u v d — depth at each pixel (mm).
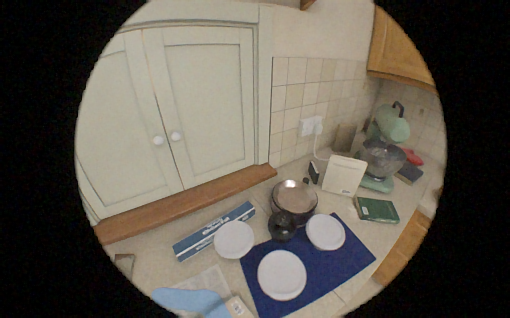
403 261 795
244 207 621
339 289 411
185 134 563
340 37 743
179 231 574
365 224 598
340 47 774
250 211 611
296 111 793
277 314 362
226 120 628
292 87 711
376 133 842
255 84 613
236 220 575
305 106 813
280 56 617
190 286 418
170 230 574
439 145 917
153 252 496
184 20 399
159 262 470
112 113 410
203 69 501
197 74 498
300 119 836
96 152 422
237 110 635
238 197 725
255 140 738
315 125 871
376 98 1237
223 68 534
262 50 551
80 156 393
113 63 359
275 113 725
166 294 386
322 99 863
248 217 619
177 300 376
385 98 1177
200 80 511
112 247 482
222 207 677
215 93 558
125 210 542
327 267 467
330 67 787
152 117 473
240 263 483
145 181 552
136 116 452
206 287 420
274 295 354
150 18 342
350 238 548
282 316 357
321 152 1055
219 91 562
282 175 856
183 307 362
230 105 609
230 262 488
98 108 382
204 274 452
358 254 495
